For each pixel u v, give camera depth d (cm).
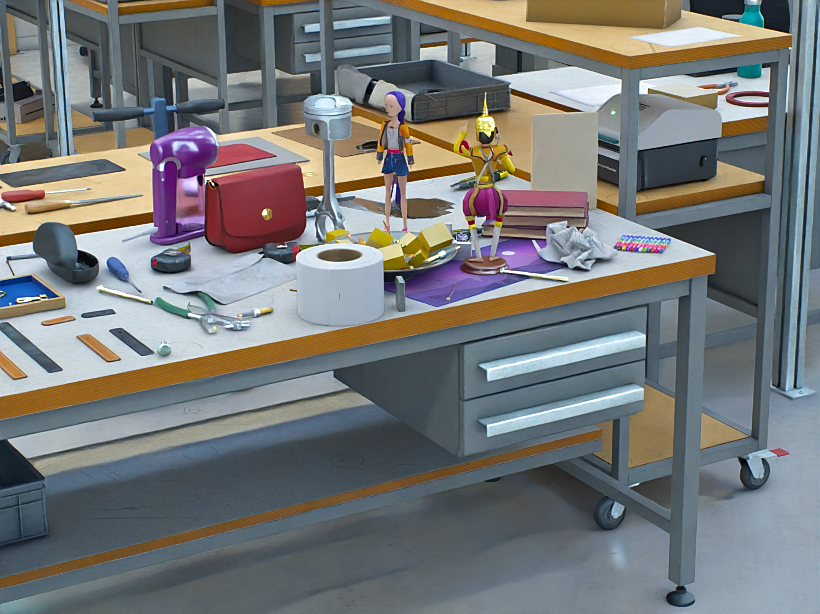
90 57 836.3
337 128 357.8
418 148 445.4
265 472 376.6
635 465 417.7
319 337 319.5
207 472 376.9
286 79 899.9
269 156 436.8
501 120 473.0
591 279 346.7
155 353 310.4
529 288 341.5
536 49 411.0
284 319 326.3
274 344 315.3
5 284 344.0
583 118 385.8
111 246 370.1
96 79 840.0
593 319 350.8
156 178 367.6
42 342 316.2
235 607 384.9
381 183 421.5
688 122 405.3
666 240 367.2
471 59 942.8
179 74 751.0
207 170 425.7
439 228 349.5
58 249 342.3
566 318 348.1
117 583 395.8
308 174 422.9
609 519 417.0
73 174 424.1
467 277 347.8
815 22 467.3
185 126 758.6
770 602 384.6
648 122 401.6
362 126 466.9
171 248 358.5
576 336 349.8
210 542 353.9
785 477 444.7
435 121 472.7
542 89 508.4
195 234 374.5
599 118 412.8
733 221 427.0
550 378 349.4
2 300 335.9
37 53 970.2
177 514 358.0
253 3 677.9
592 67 393.7
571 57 399.8
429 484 377.0
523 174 424.3
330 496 365.4
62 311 331.8
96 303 335.9
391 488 372.3
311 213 388.0
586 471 406.3
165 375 306.2
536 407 348.6
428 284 344.0
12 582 334.8
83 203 401.1
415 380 355.4
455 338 336.2
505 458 385.3
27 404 295.0
